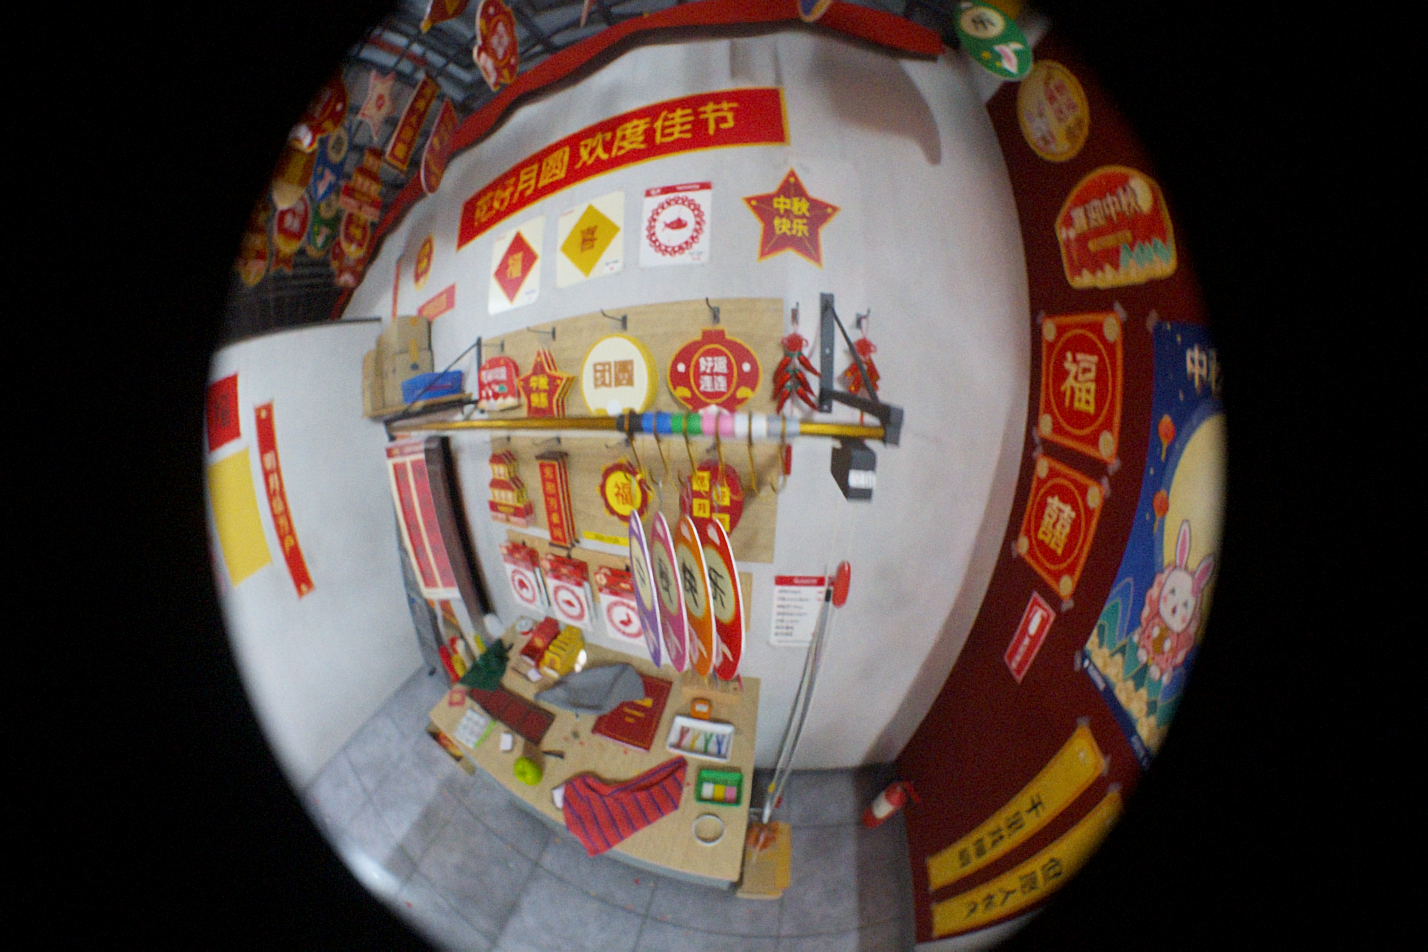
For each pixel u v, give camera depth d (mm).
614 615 964
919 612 840
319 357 589
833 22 355
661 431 374
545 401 818
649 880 605
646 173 690
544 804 461
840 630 907
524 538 1064
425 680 1248
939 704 859
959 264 583
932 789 637
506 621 1284
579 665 988
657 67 565
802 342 692
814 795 1035
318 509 645
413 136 282
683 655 407
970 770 489
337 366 761
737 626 373
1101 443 290
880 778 1025
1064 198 222
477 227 813
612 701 858
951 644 843
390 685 962
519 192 754
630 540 473
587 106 636
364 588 968
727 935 343
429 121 561
